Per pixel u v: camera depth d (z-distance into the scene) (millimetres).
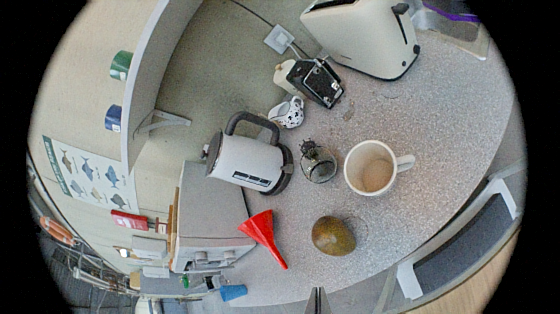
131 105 189
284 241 375
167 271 1516
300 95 424
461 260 215
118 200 514
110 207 507
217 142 313
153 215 715
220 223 419
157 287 1393
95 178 361
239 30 315
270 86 495
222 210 462
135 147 295
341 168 302
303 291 279
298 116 398
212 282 508
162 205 692
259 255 440
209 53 336
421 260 439
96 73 158
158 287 1406
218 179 559
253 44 364
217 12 246
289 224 378
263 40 363
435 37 111
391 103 229
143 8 124
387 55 168
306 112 427
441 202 130
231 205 504
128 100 175
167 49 228
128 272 1470
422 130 174
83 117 200
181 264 394
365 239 222
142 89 212
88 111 207
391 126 226
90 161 306
